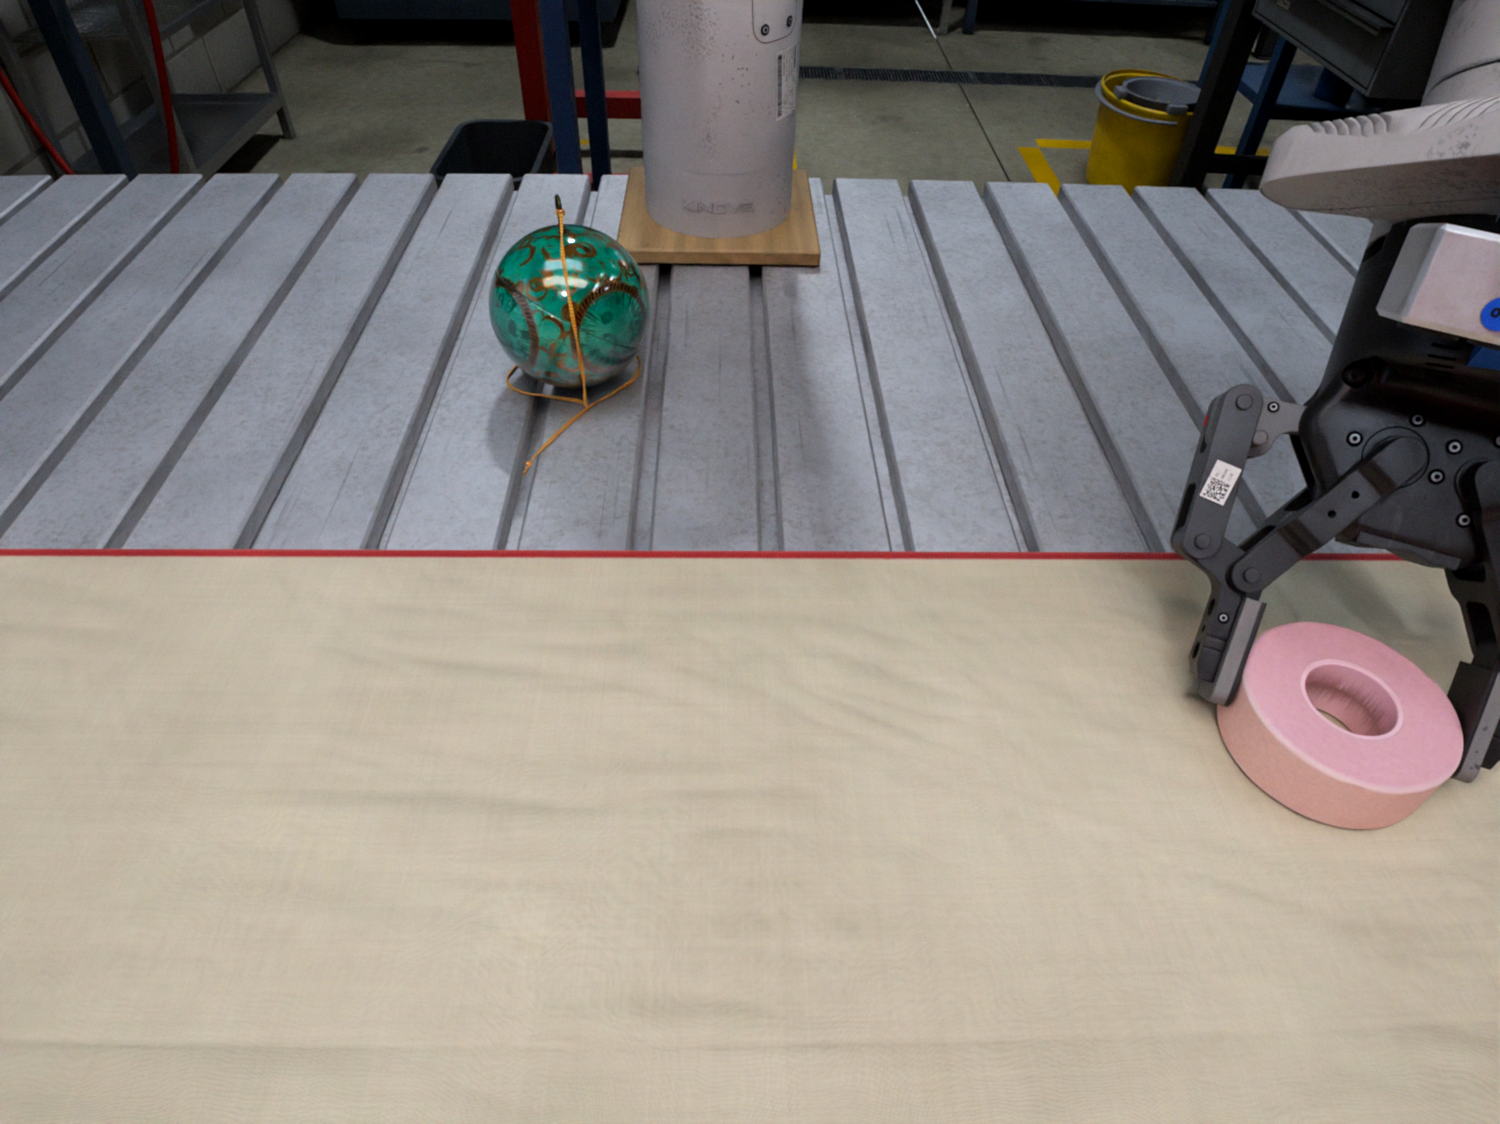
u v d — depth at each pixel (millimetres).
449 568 363
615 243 418
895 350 484
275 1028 241
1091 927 266
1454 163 237
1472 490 277
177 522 379
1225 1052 242
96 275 524
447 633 339
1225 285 546
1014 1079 237
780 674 330
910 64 3454
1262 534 316
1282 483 415
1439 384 279
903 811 292
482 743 306
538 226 576
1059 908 270
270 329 485
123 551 365
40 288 513
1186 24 3996
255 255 543
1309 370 482
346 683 322
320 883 270
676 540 378
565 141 1613
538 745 306
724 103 492
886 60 3480
